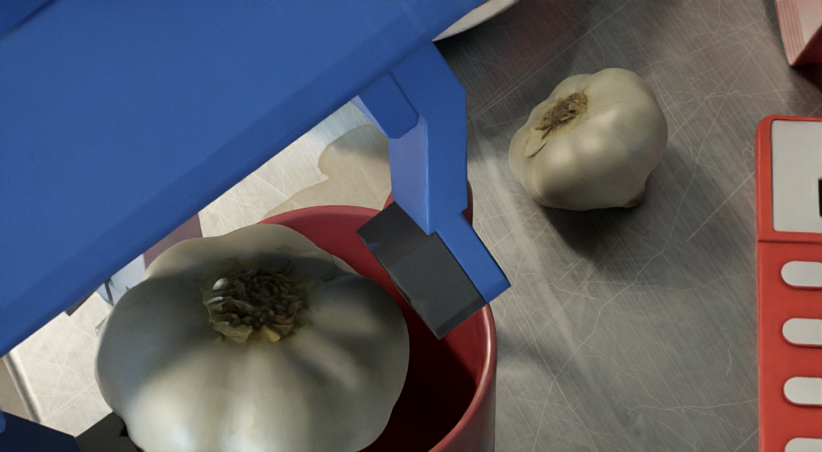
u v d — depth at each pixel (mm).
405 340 353
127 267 627
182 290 349
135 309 347
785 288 653
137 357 343
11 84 305
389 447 630
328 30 316
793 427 629
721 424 635
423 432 633
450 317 348
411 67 330
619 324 654
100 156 312
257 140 318
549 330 653
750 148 685
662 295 658
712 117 691
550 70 703
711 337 650
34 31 303
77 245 315
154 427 337
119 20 306
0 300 314
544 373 646
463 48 708
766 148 678
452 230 343
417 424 634
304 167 686
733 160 683
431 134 335
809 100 694
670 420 637
